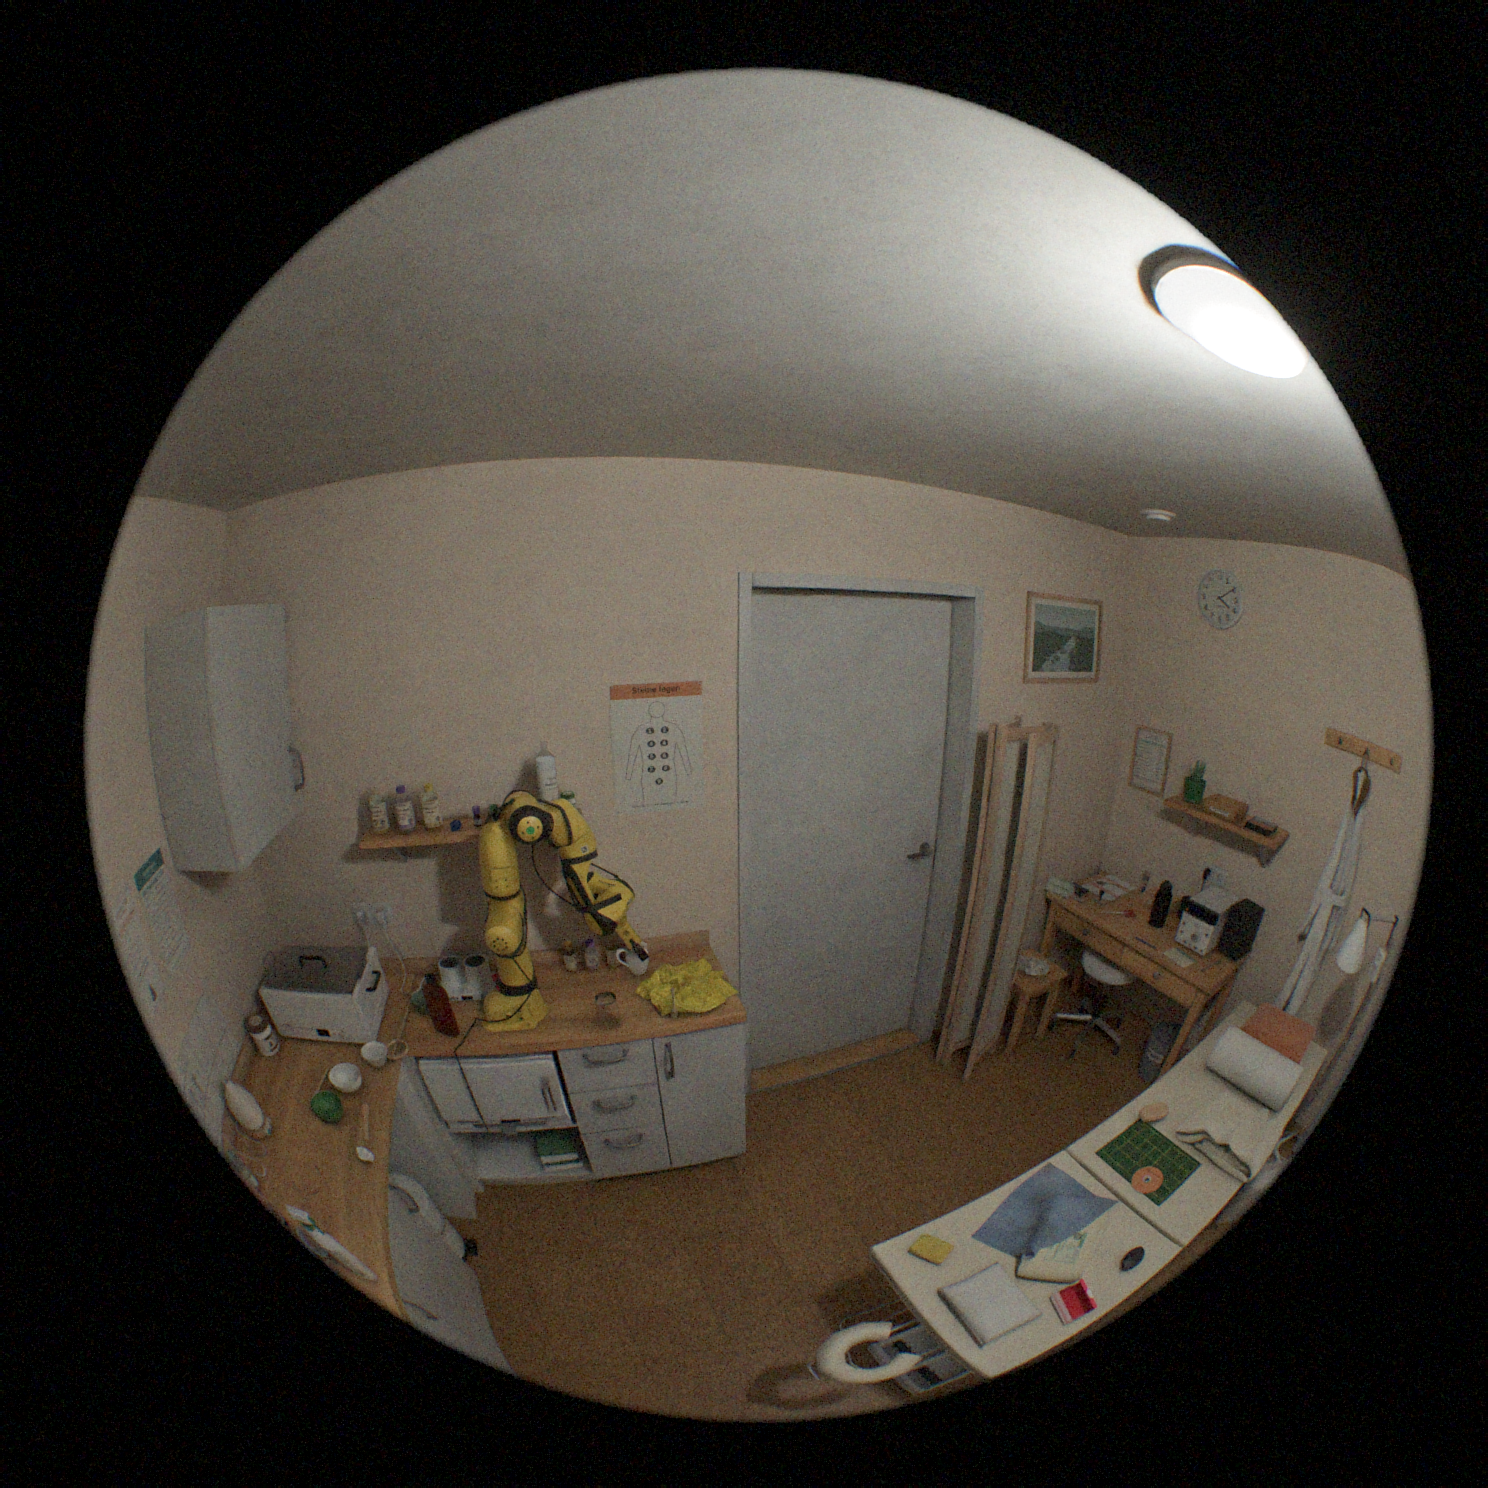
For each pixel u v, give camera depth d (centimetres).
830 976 251.5
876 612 219.4
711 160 33.2
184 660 84.3
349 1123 97.8
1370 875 115.9
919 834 249.7
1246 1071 116.5
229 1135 59.8
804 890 235.8
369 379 72.2
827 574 194.7
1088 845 276.2
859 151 30.4
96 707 45.7
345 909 161.4
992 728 210.7
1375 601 107.2
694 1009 169.9
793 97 20.4
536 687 171.3
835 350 86.9
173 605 91.0
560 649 171.3
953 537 208.2
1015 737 210.6
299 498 128.7
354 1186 76.9
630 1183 178.9
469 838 158.0
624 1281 129.3
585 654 174.2
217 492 93.2
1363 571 111.1
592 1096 161.6
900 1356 63.2
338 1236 55.3
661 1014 166.2
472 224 36.9
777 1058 253.6
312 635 141.5
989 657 225.5
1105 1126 129.5
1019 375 86.5
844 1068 250.6
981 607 217.8
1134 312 49.9
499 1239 136.6
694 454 165.1
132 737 70.7
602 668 177.0
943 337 76.3
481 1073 145.7
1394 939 82.9
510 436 128.7
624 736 183.6
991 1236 99.7
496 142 20.1
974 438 133.0
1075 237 36.9
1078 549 232.0
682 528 175.4
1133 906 239.0
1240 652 192.7
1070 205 30.1
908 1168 186.1
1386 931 93.8
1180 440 95.6
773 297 67.4
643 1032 159.7
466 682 163.4
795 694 215.6
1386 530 59.5
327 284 34.5
